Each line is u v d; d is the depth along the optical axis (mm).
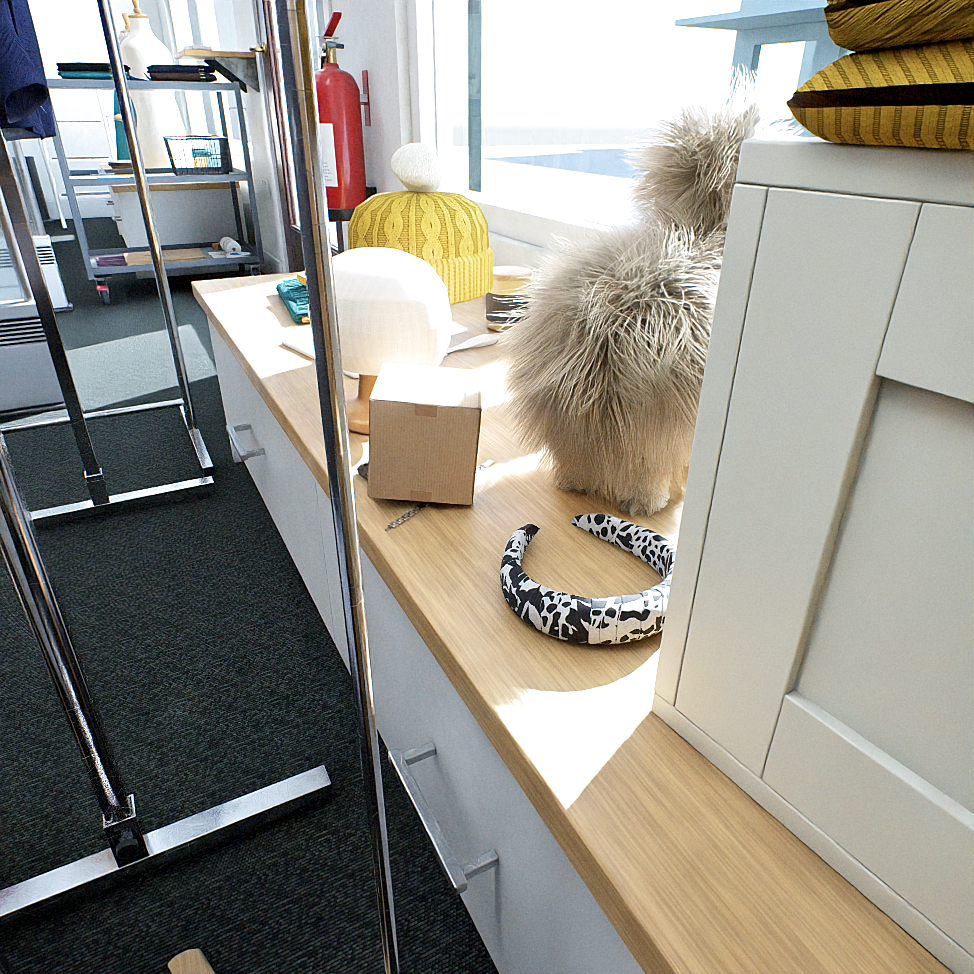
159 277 1670
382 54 1844
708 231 688
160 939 763
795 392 313
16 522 591
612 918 371
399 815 900
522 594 527
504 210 1527
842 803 352
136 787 933
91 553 1417
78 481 1686
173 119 3618
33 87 1201
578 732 448
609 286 584
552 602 511
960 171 239
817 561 327
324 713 1050
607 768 423
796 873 366
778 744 377
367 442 831
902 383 281
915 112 236
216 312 1345
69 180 2896
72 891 775
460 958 749
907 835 325
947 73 225
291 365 1074
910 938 338
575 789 410
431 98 1791
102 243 4557
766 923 344
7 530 591
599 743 440
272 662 1145
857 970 325
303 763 969
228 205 3694
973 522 273
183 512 1563
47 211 5325
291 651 1168
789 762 374
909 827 323
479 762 574
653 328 602
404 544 638
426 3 1693
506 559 568
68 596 1293
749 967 326
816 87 263
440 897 807
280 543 1456
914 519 292
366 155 2104
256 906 796
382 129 1953
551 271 628
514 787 515
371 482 678
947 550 284
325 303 253
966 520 275
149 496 1553
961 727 298
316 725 1029
